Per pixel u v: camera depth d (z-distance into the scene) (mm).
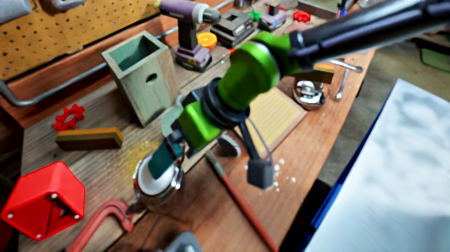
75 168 385
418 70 1496
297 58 182
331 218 296
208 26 868
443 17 133
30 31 429
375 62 1639
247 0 931
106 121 485
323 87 522
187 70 638
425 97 464
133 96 417
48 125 479
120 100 544
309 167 357
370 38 158
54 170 293
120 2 567
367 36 158
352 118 1230
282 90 532
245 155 391
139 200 280
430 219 275
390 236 267
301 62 180
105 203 320
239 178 354
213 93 241
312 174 346
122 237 288
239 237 280
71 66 519
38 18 434
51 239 286
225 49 718
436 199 295
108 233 292
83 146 410
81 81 549
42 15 438
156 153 242
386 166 349
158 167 236
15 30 408
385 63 1613
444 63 1488
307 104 458
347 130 1166
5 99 427
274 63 197
